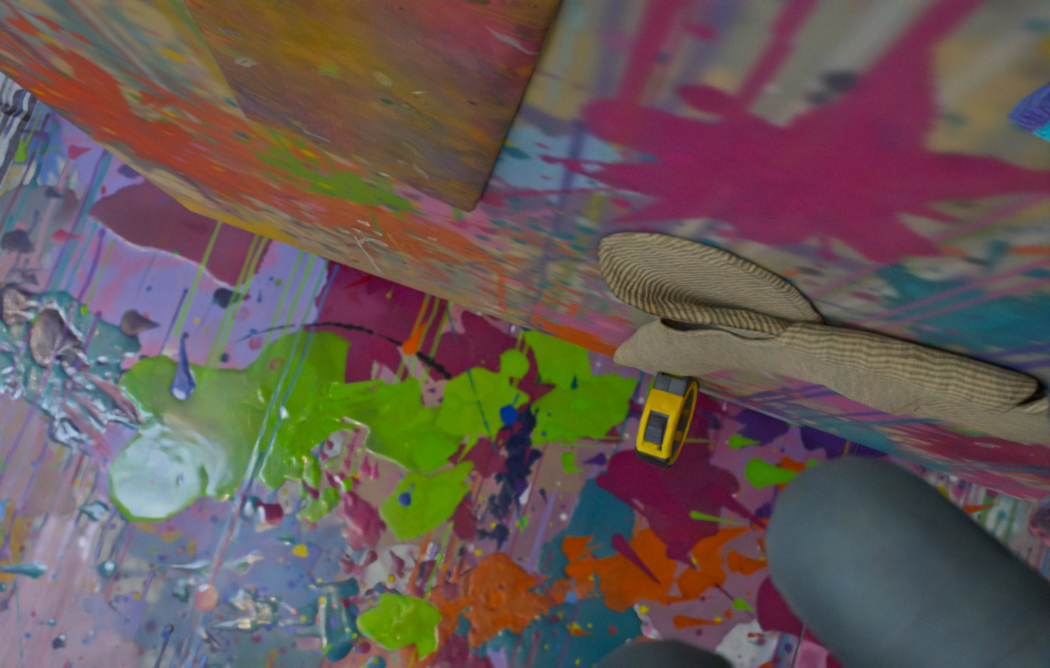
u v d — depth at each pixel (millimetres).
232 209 545
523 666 663
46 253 688
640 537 677
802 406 536
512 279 452
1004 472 519
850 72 150
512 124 231
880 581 56
